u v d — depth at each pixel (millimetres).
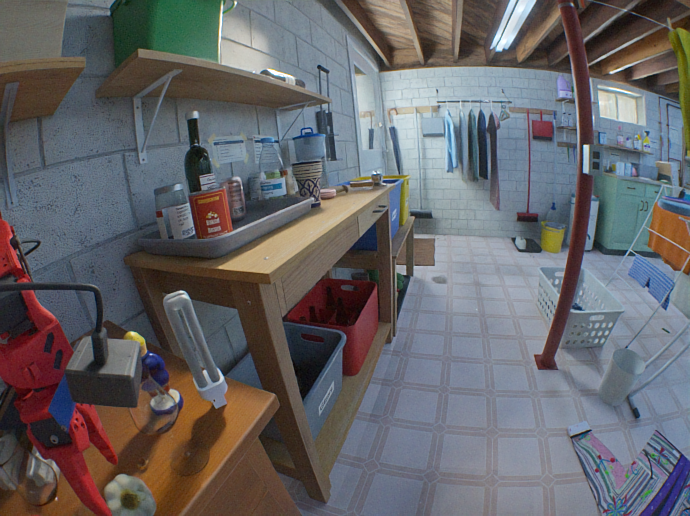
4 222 133
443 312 1716
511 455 725
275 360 452
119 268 535
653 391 644
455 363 1266
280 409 513
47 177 344
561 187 2483
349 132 1973
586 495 443
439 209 3164
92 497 90
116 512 113
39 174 325
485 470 703
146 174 588
